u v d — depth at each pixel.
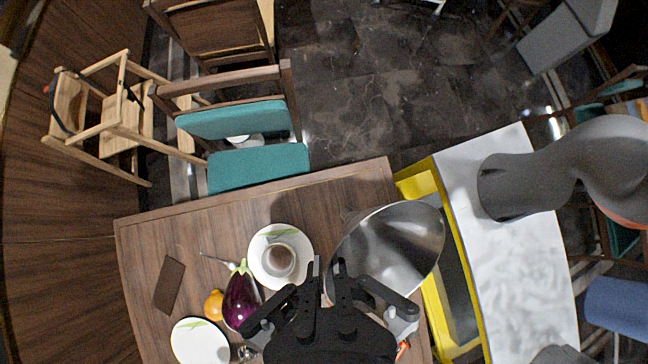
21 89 0.519
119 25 1.140
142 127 0.873
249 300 0.438
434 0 1.403
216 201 0.571
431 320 1.000
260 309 0.147
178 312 0.513
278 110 0.591
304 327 0.118
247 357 0.464
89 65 0.896
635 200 0.187
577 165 0.308
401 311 0.125
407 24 1.578
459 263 0.949
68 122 0.653
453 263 0.949
